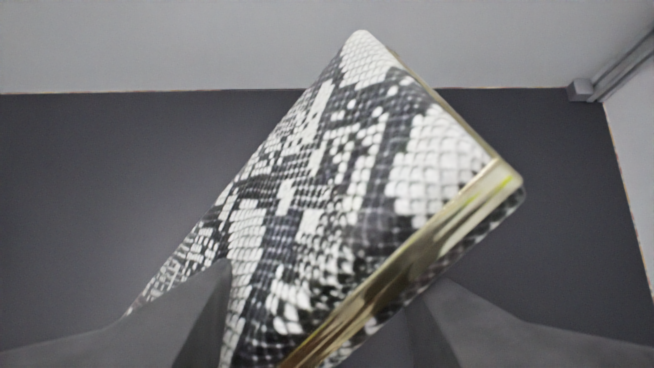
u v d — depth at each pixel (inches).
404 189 3.51
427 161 3.45
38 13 14.06
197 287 4.18
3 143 17.54
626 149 18.05
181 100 18.49
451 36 16.01
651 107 16.66
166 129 18.05
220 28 15.13
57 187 17.08
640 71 17.17
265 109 18.53
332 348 4.14
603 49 17.04
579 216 17.66
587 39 16.43
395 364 15.61
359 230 3.70
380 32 15.66
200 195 17.23
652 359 2.98
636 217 17.57
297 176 5.20
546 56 17.36
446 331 3.35
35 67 16.71
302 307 3.92
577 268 16.99
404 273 3.77
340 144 4.74
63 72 17.09
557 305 16.51
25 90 18.14
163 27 14.96
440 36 15.98
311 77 18.14
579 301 16.59
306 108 6.19
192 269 6.48
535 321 16.29
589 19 15.38
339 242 3.83
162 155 17.68
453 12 14.82
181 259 7.20
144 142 17.82
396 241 3.64
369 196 3.82
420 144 3.62
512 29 15.75
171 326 3.43
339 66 6.03
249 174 6.68
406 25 15.36
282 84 18.54
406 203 3.49
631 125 17.73
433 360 3.62
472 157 3.32
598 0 14.50
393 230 3.58
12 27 14.60
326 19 14.92
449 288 4.15
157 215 16.91
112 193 17.10
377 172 3.90
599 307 16.55
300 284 3.98
